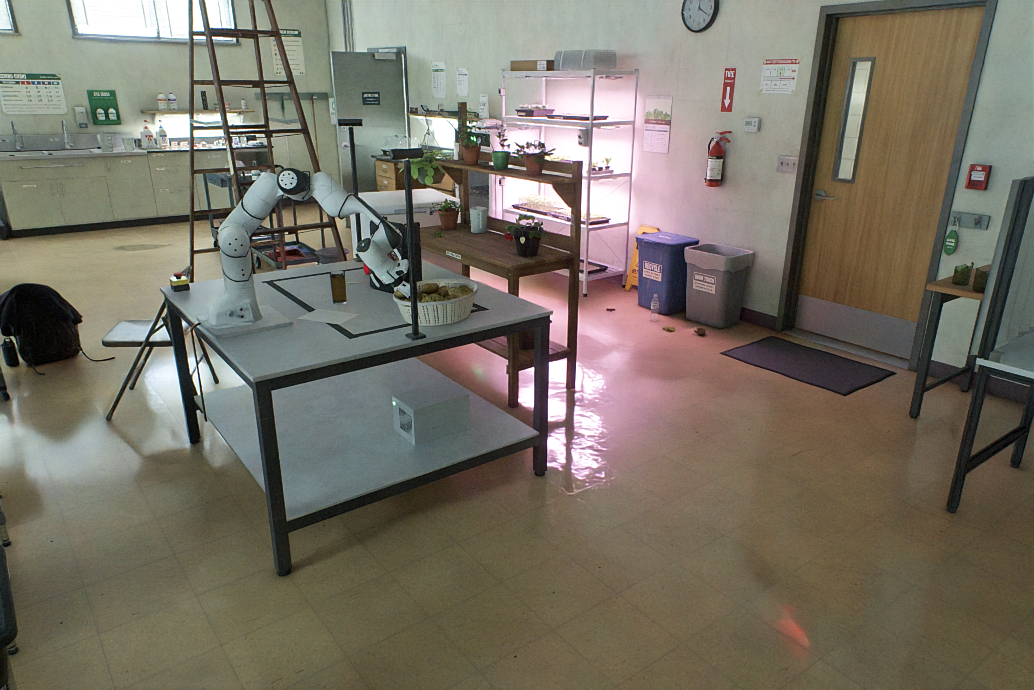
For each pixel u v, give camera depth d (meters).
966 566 2.841
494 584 2.713
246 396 3.728
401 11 8.744
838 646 2.436
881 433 3.884
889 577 2.771
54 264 7.272
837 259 5.092
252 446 3.224
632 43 6.013
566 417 4.045
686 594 2.667
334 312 3.141
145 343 3.897
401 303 2.912
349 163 8.859
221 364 4.782
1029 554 2.919
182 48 9.384
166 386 4.442
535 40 6.950
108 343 3.890
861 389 4.429
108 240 8.339
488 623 2.521
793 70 4.951
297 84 10.347
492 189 6.944
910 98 4.515
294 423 3.438
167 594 2.669
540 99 7.063
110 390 4.386
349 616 2.554
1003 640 2.477
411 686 2.264
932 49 4.369
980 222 4.229
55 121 8.807
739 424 3.973
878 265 4.874
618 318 5.722
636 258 6.359
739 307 5.535
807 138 4.955
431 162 5.018
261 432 2.545
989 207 4.194
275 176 2.857
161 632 2.490
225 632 2.486
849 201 4.942
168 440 3.786
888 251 4.804
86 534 3.019
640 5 5.871
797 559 2.866
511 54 7.275
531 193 7.237
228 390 3.799
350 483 2.930
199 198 9.377
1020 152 4.027
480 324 2.996
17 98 8.536
